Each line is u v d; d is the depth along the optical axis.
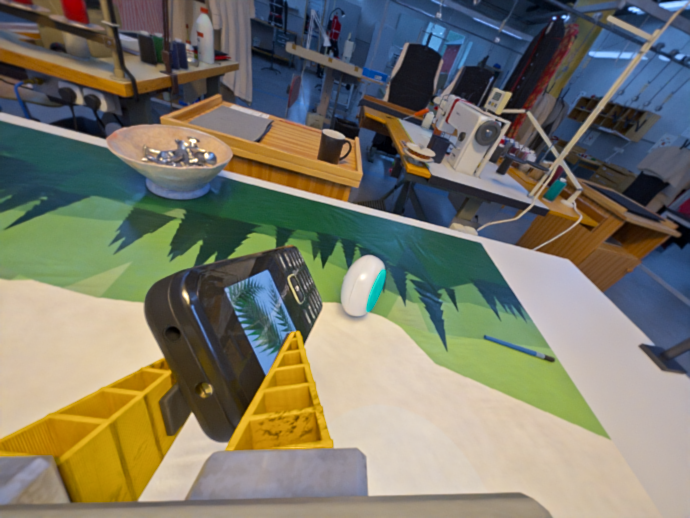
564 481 0.321
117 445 0.056
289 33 7.509
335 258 0.521
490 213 1.408
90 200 0.451
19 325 0.283
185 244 0.437
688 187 2.735
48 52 0.910
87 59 0.962
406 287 0.515
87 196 0.457
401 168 1.326
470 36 8.097
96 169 0.520
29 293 0.310
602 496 0.320
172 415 0.070
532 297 0.620
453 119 1.393
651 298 2.715
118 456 0.056
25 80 0.887
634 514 0.315
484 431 0.340
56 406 0.242
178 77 1.177
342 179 0.864
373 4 7.625
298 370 0.074
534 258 0.789
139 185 0.520
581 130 1.081
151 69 1.107
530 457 0.331
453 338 0.448
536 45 2.145
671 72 4.184
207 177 0.507
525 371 0.437
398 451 0.294
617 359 0.533
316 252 0.518
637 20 4.855
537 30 7.417
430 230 0.732
